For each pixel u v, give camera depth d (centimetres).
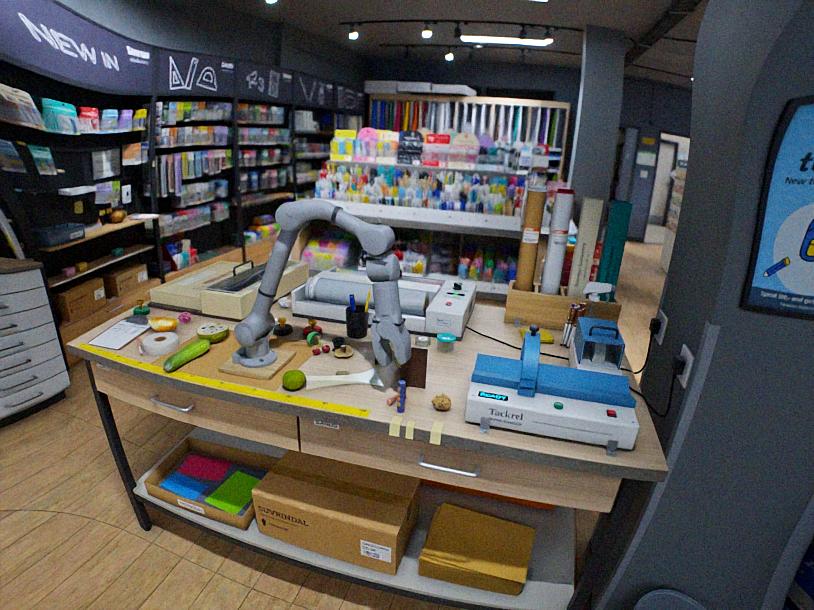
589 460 95.4
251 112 457.5
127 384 127.8
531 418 100.7
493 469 105.5
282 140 526.6
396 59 802.3
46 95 258.3
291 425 115.8
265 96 472.4
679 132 728.7
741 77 80.2
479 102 734.8
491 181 298.7
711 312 94.0
